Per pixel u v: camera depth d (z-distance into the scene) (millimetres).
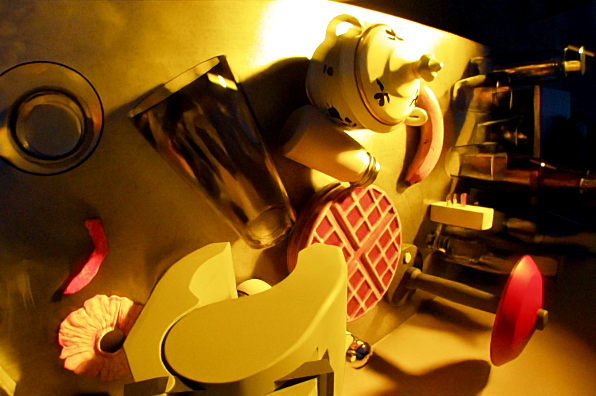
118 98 241
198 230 300
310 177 375
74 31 213
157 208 273
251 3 300
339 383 157
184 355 99
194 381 89
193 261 163
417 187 515
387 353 476
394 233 429
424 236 548
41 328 222
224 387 89
